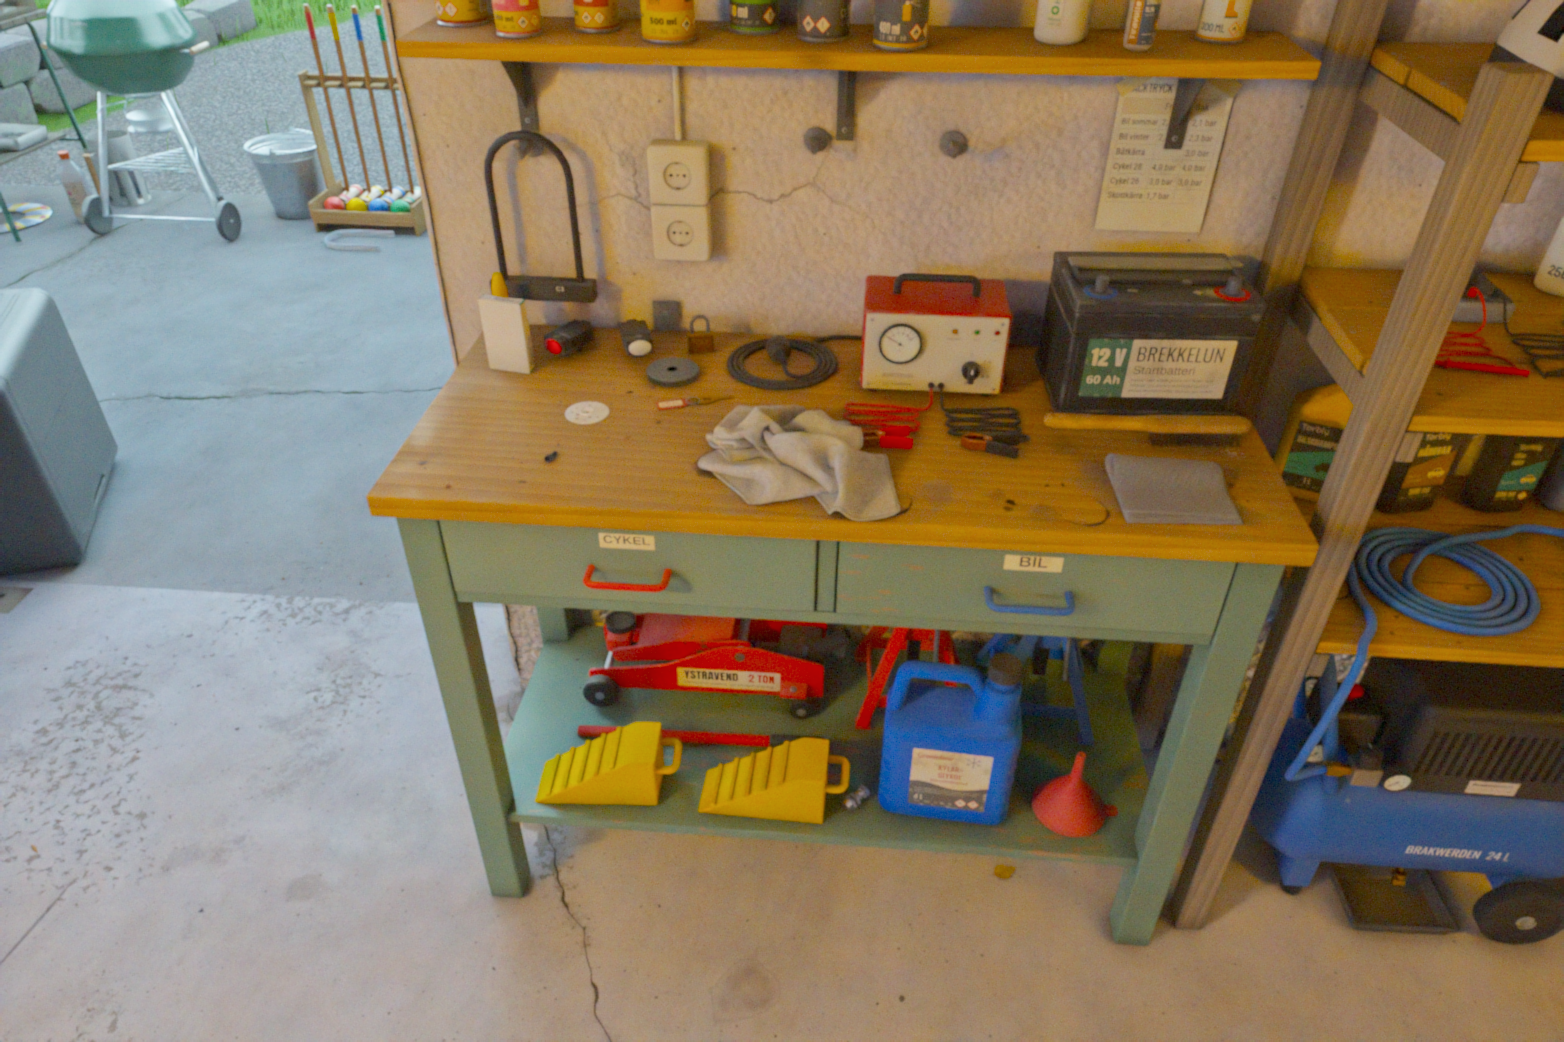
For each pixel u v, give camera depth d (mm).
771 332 1684
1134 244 1554
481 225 1619
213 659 2286
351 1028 1631
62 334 2659
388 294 3817
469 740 1585
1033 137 1479
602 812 1699
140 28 3775
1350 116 1385
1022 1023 1642
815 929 1769
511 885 1791
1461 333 1362
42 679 2236
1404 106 1254
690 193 1526
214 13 6838
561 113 1510
